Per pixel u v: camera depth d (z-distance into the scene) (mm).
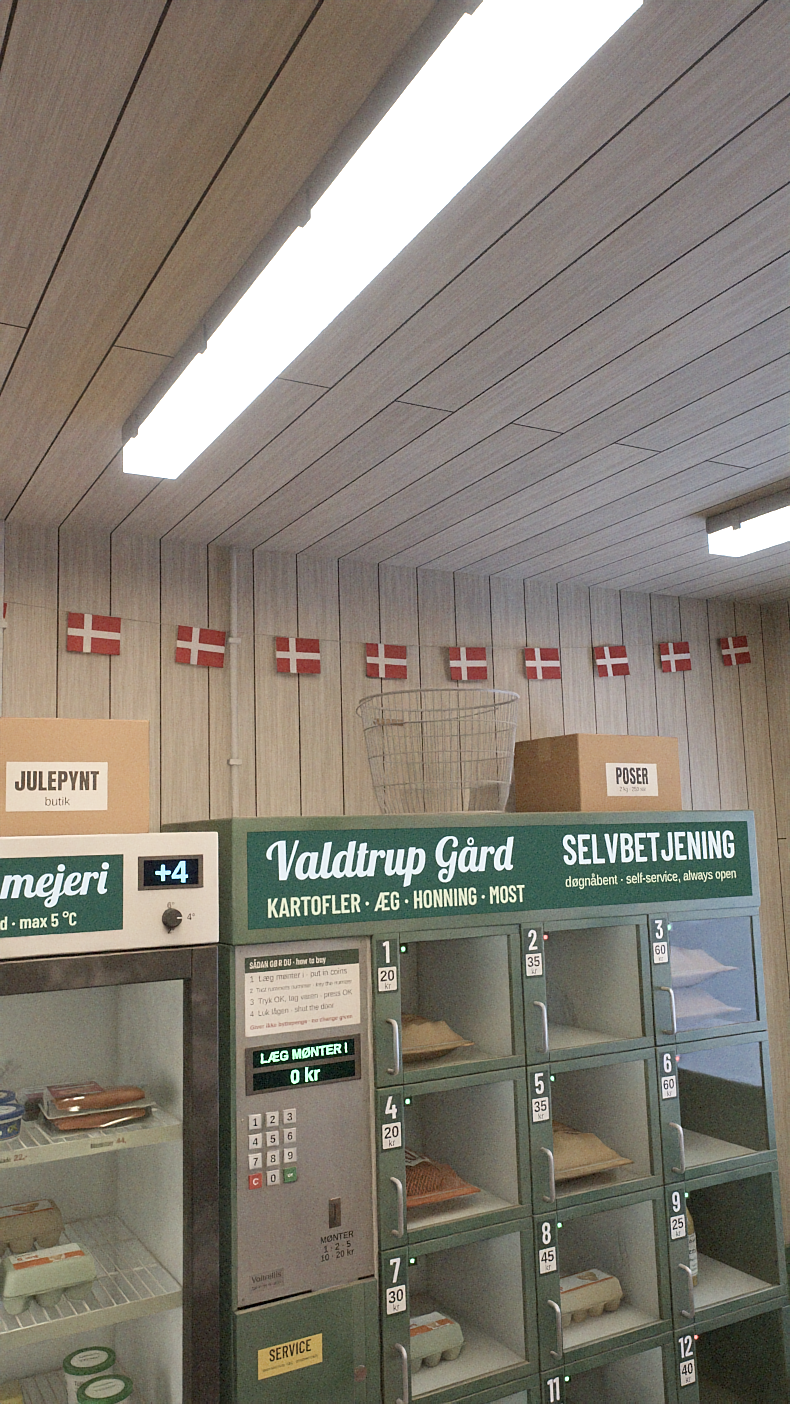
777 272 1472
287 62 1052
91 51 1032
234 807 2621
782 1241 2679
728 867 2748
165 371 1693
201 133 1152
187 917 1942
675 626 3424
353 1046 2213
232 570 2697
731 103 1131
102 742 2055
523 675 3115
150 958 1902
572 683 3197
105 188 1242
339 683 2826
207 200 1269
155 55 1039
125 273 1424
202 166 1206
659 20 1014
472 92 974
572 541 2769
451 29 963
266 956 2151
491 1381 2251
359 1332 2129
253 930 2124
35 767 1996
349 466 2170
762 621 3615
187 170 1213
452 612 3025
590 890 2531
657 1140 2536
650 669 3351
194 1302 1866
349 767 2809
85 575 2541
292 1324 2067
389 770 2865
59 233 1329
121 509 2403
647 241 1384
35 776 1994
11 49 1027
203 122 1134
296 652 2757
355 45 1033
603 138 1179
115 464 2122
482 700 3036
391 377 1761
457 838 2375
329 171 1171
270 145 1174
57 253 1373
